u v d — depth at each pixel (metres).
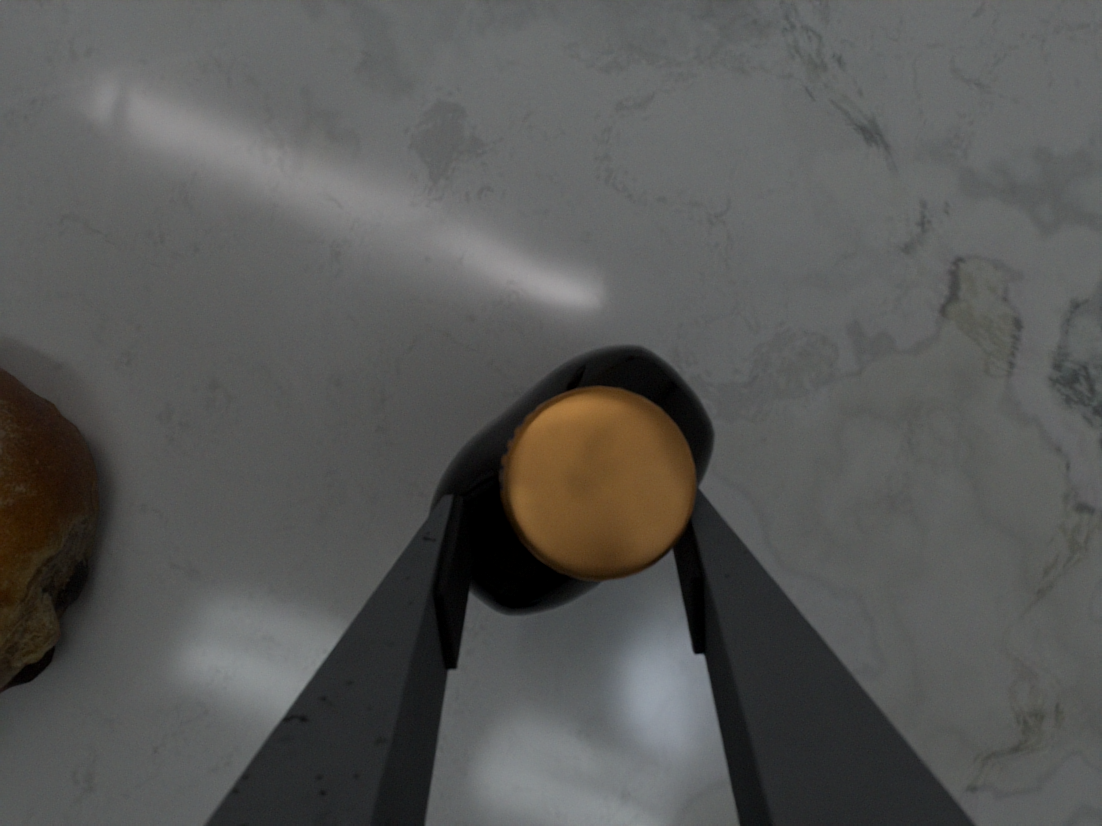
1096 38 0.309
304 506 0.283
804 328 0.297
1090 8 0.310
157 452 0.281
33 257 0.283
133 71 0.288
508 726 0.283
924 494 0.296
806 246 0.298
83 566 0.267
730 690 0.125
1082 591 0.297
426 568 0.153
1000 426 0.299
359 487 0.285
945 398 0.298
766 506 0.292
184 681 0.278
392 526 0.284
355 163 0.291
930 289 0.300
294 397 0.285
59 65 0.287
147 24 0.289
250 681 0.279
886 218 0.301
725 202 0.298
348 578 0.283
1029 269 0.303
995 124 0.305
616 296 0.293
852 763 0.105
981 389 0.299
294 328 0.286
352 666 0.130
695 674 0.288
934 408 0.298
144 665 0.277
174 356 0.283
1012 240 0.303
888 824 0.097
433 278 0.290
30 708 0.275
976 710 0.293
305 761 0.113
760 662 0.123
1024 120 0.306
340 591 0.282
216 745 0.277
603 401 0.150
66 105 0.286
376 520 0.284
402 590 0.148
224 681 0.278
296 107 0.291
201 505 0.281
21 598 0.242
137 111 0.287
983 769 0.292
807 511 0.293
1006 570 0.296
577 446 0.149
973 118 0.305
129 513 0.280
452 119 0.294
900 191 0.302
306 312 0.287
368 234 0.290
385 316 0.288
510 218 0.293
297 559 0.282
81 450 0.264
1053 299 0.303
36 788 0.273
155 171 0.287
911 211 0.301
